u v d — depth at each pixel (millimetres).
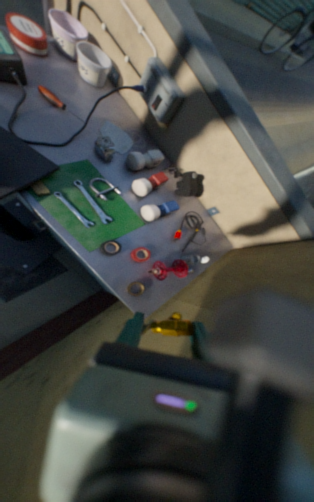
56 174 402
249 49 3352
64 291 1032
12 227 705
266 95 3277
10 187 325
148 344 352
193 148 510
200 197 615
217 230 635
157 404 65
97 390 69
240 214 552
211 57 385
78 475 51
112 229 440
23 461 235
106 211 442
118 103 536
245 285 395
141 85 428
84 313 781
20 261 948
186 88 419
